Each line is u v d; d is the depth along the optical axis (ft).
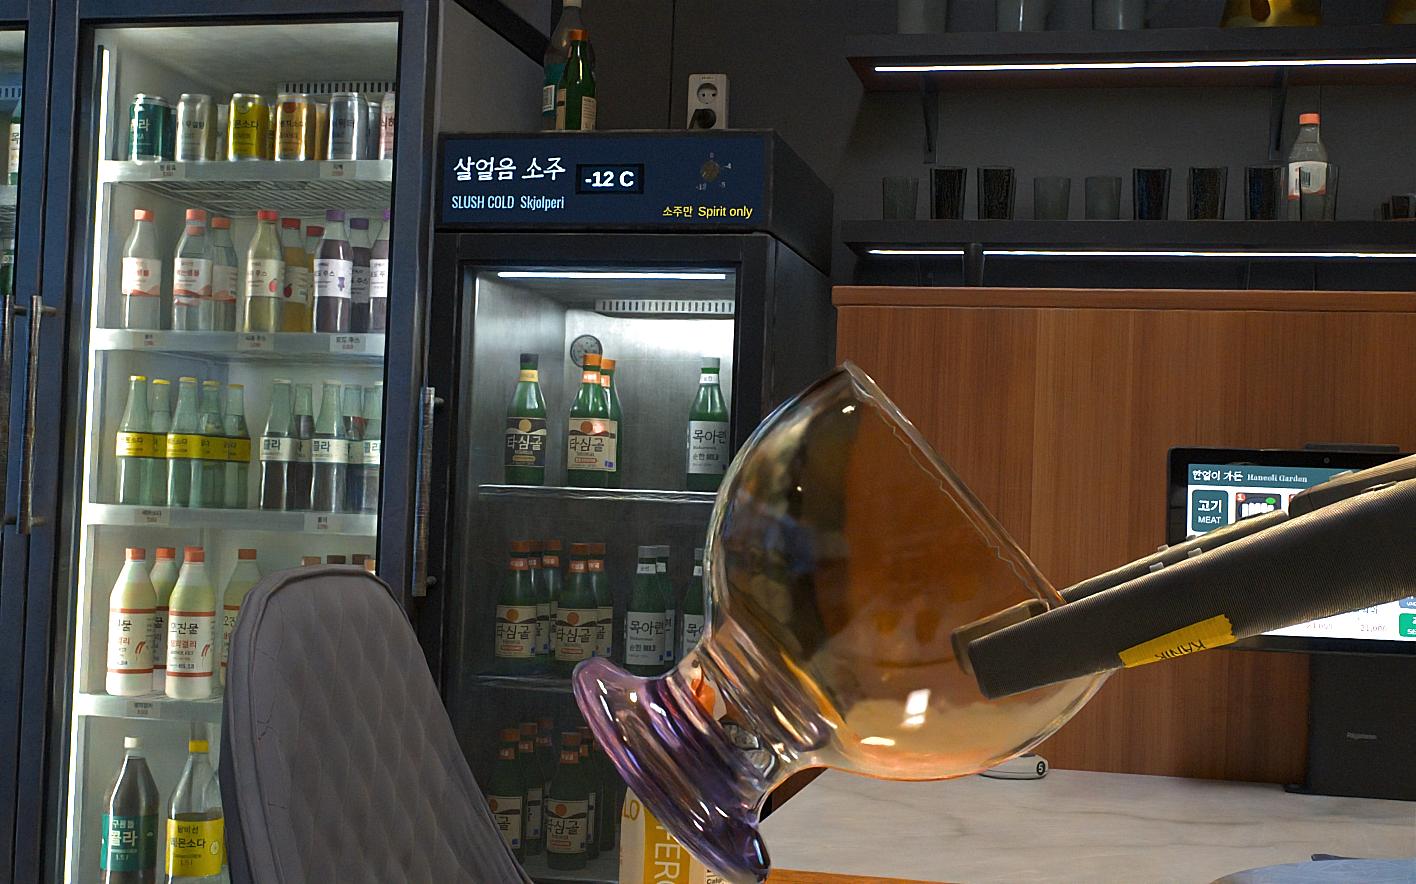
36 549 9.750
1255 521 1.520
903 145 10.960
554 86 10.520
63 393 9.770
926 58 10.165
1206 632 1.156
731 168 9.142
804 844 3.928
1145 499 5.211
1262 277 10.484
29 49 9.867
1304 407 5.127
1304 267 10.437
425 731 4.883
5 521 9.652
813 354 10.342
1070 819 4.375
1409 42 9.530
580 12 11.429
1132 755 5.194
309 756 4.154
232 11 9.617
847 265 11.007
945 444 5.340
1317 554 1.124
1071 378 5.268
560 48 10.518
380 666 4.634
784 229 9.416
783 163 9.339
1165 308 5.221
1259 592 1.141
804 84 11.104
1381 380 5.085
